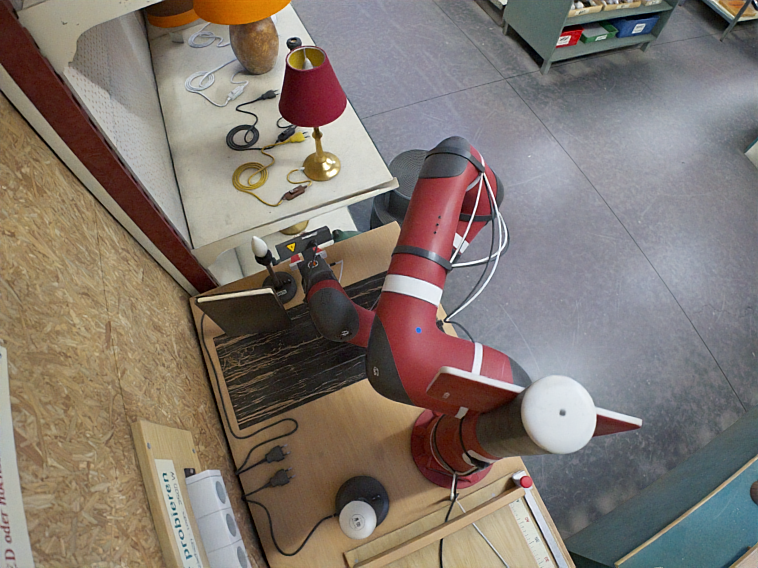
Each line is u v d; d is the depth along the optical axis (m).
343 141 1.172
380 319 0.701
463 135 2.425
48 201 0.552
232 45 1.191
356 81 2.620
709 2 2.950
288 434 0.962
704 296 1.994
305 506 0.899
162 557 0.490
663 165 2.366
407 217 0.748
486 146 2.391
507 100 2.564
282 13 1.452
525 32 2.628
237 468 0.931
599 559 1.212
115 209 0.773
